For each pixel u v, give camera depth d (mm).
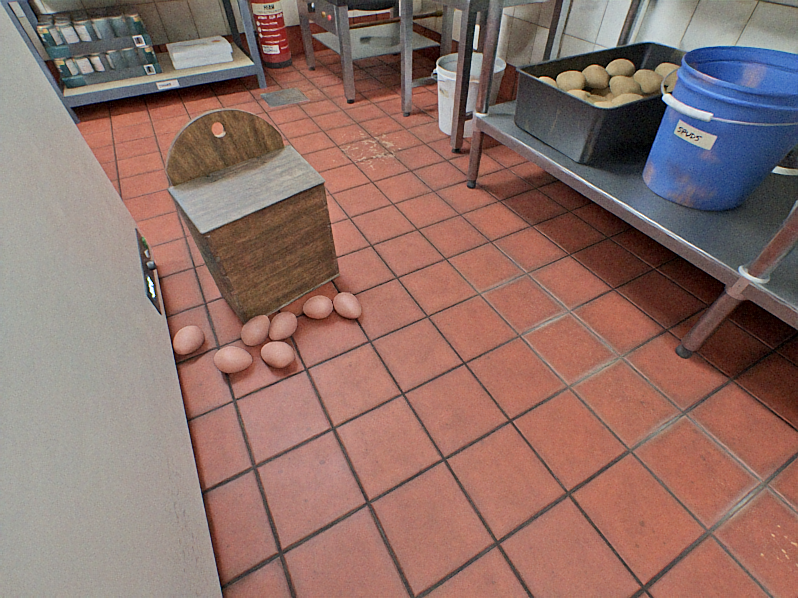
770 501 707
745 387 863
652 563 645
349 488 727
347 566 645
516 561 648
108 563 351
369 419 819
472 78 1488
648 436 792
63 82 1886
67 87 1772
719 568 640
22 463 300
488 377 885
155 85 1843
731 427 802
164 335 858
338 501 712
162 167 1529
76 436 384
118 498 411
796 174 968
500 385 871
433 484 731
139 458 497
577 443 782
